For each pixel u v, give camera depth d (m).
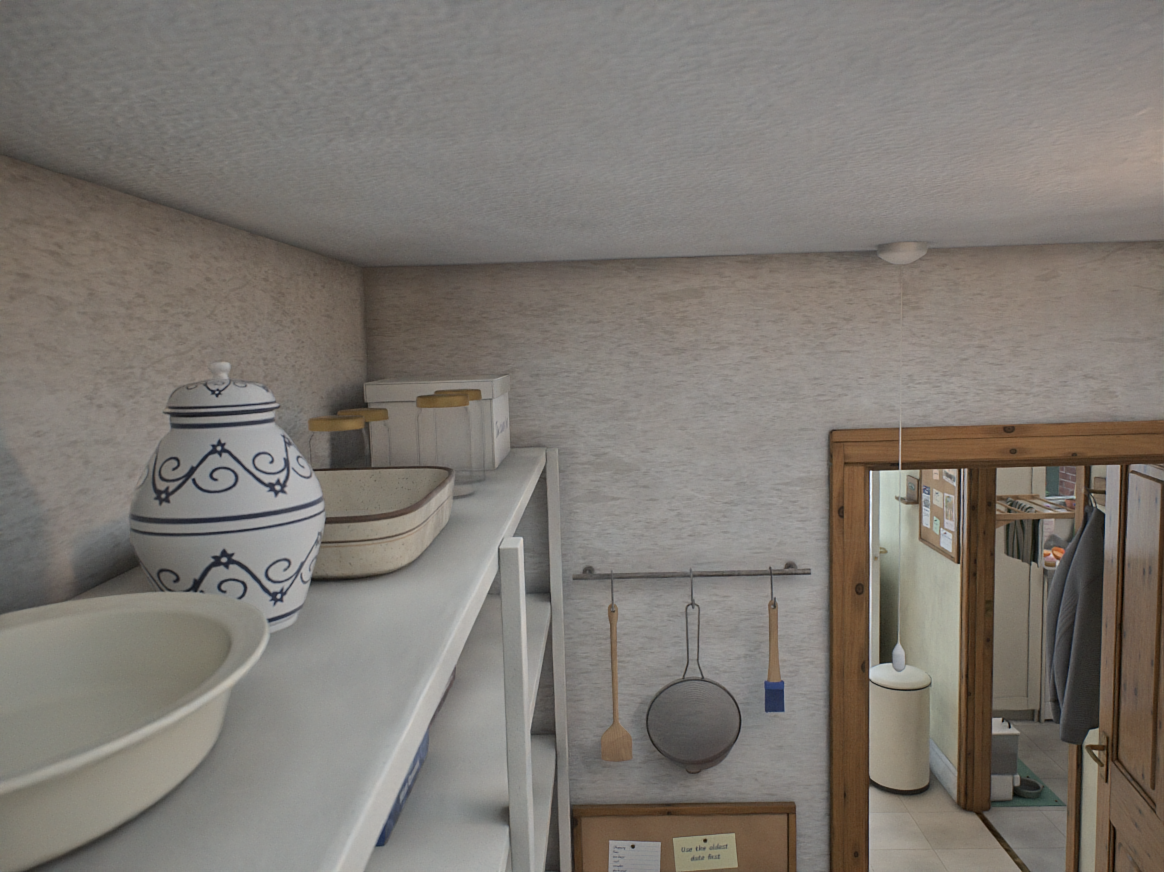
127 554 0.804
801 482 1.655
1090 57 0.496
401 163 0.720
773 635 1.623
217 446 0.577
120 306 0.804
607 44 0.448
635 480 1.663
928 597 4.603
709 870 1.728
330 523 0.713
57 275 0.712
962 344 1.620
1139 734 2.430
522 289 1.631
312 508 0.608
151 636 0.501
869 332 1.622
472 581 0.724
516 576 0.846
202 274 0.972
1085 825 3.145
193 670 0.485
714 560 1.675
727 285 1.620
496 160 0.720
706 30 0.432
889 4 0.406
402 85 0.507
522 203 0.943
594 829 1.725
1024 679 5.084
